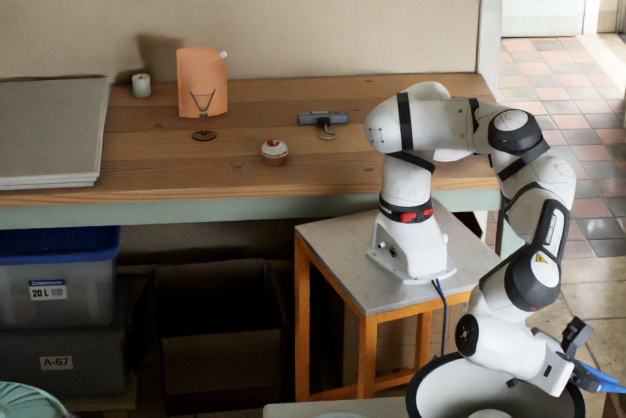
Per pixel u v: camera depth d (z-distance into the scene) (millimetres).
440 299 2540
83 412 3285
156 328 3154
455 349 3234
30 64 3373
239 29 3386
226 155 2983
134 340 3348
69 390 3209
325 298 3610
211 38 3391
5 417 2481
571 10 5983
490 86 3529
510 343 1924
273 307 3366
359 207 2942
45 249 3026
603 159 4764
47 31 3331
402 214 2557
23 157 2893
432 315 3171
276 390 3287
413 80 3437
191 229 3681
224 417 3277
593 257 4069
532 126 2223
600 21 6112
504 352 1920
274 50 3427
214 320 3548
